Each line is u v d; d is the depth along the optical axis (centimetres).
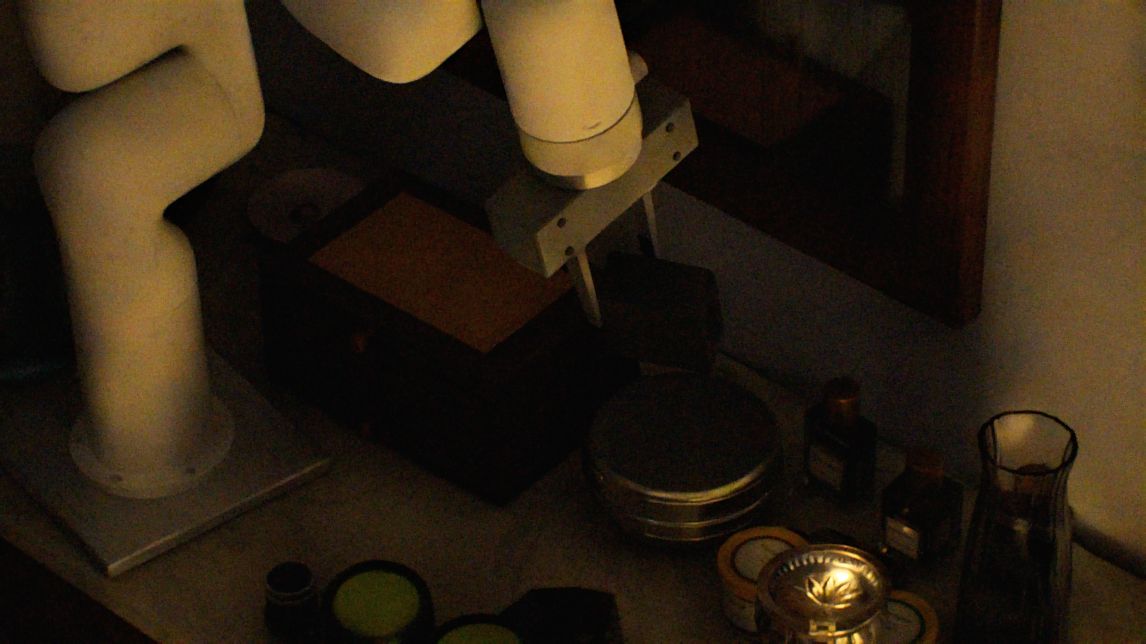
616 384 254.3
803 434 254.5
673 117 202.6
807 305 255.6
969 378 246.9
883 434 256.9
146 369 242.3
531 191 200.1
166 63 236.7
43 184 233.9
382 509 248.6
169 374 243.4
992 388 245.7
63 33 226.2
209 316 266.9
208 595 241.7
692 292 207.7
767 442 243.0
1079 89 225.0
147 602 241.2
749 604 235.0
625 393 247.5
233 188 280.2
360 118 283.9
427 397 246.8
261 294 254.4
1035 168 231.5
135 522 246.0
